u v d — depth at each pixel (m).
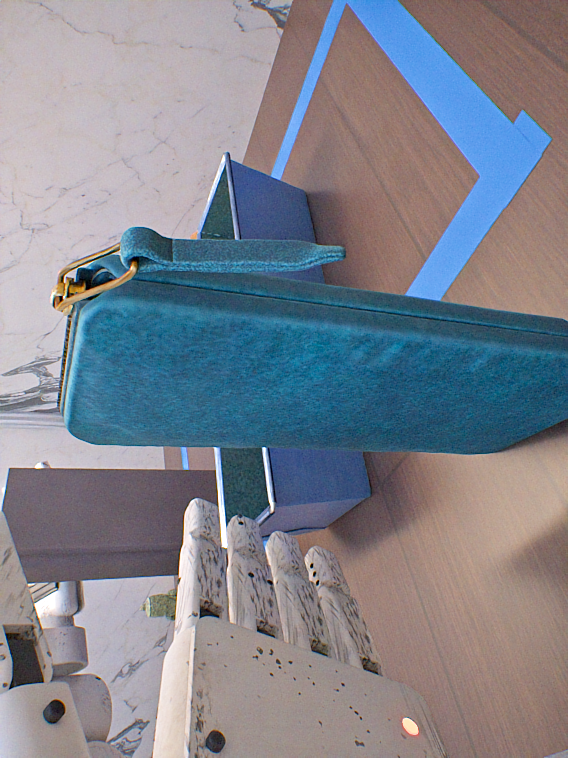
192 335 0.142
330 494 0.345
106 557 0.486
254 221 0.442
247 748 0.130
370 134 0.398
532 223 0.256
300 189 0.493
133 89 0.594
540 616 0.236
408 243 0.345
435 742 0.163
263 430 0.201
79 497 0.555
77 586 0.609
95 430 0.191
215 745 0.125
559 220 0.242
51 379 0.886
